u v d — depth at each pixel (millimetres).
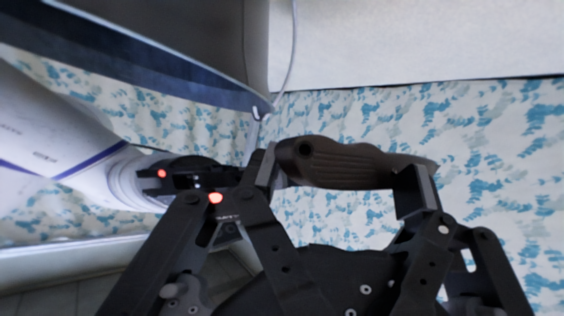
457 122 475
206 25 140
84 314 1305
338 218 759
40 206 735
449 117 482
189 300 60
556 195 387
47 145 190
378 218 645
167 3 121
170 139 876
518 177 414
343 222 738
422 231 79
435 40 342
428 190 93
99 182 226
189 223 65
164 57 309
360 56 448
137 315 51
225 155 1060
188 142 917
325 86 694
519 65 358
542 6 242
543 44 299
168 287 55
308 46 455
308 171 78
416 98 523
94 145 213
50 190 724
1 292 1278
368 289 63
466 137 468
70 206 781
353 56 454
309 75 627
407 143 551
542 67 350
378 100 612
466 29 303
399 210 106
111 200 245
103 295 1465
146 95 742
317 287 55
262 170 83
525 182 410
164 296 54
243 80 174
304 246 72
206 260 2109
